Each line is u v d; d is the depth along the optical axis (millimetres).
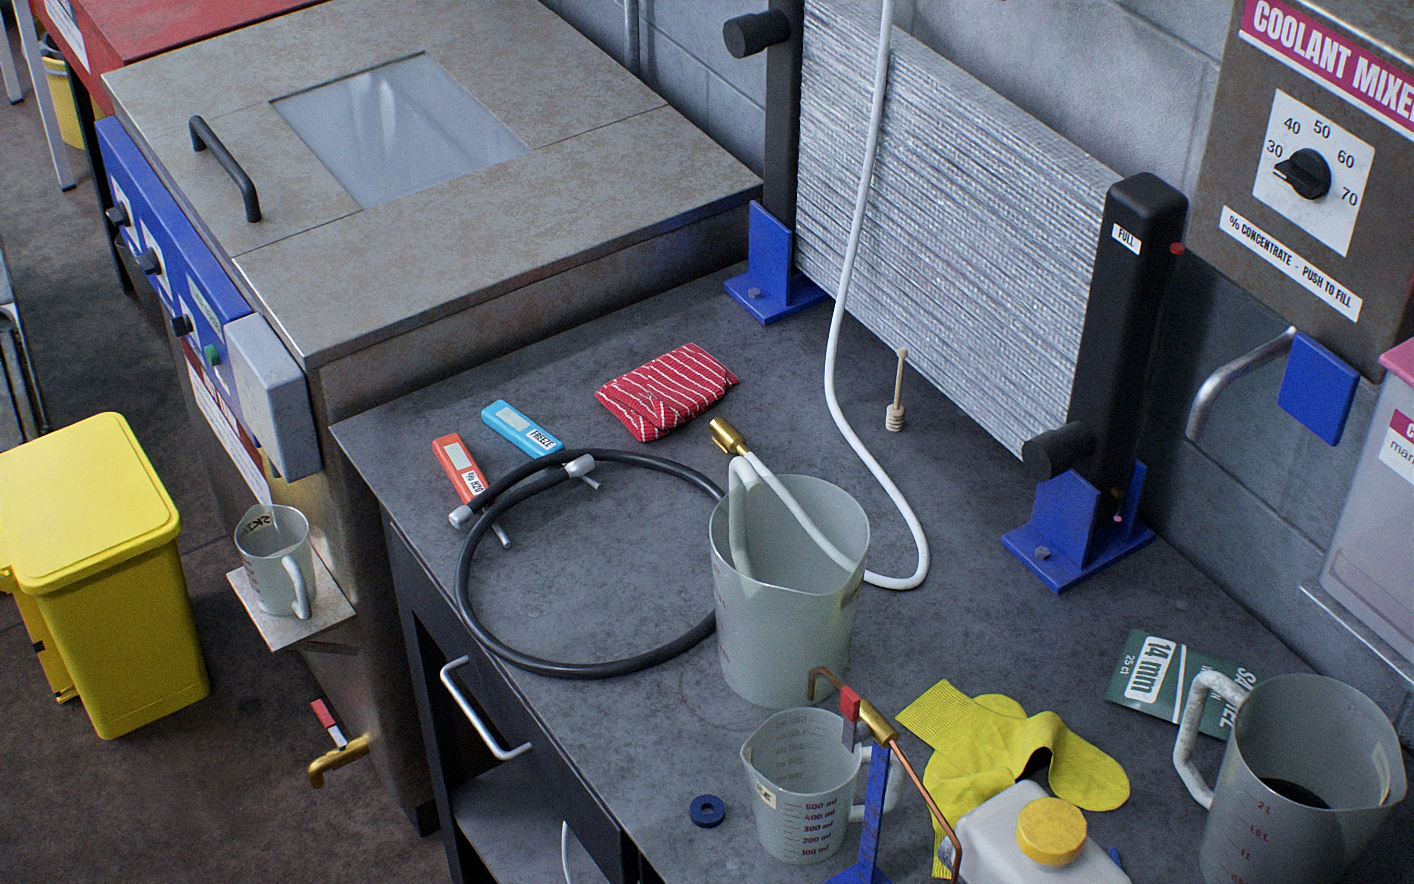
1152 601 1697
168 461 3168
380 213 2049
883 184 1785
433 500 1802
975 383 1778
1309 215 1270
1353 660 1602
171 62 2337
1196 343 1634
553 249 1993
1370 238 1226
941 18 1780
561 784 1688
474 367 2010
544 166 2124
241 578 2180
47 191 3859
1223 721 1562
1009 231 1630
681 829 1495
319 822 2566
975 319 1733
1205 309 1605
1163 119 1553
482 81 2282
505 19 2414
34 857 2499
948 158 1667
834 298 1962
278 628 2117
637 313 2041
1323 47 1192
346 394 1920
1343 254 1255
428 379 1979
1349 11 1177
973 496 1810
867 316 1915
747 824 1499
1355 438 1493
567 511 1791
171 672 2660
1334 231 1254
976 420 1805
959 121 1630
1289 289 1320
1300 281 1306
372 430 1884
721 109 2258
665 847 1481
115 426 2619
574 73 2297
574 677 1617
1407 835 1479
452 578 1719
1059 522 1712
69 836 2531
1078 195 1518
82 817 2559
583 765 1547
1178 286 1626
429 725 2193
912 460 1851
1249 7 1239
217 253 2065
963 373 1790
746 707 1598
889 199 1785
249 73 2308
